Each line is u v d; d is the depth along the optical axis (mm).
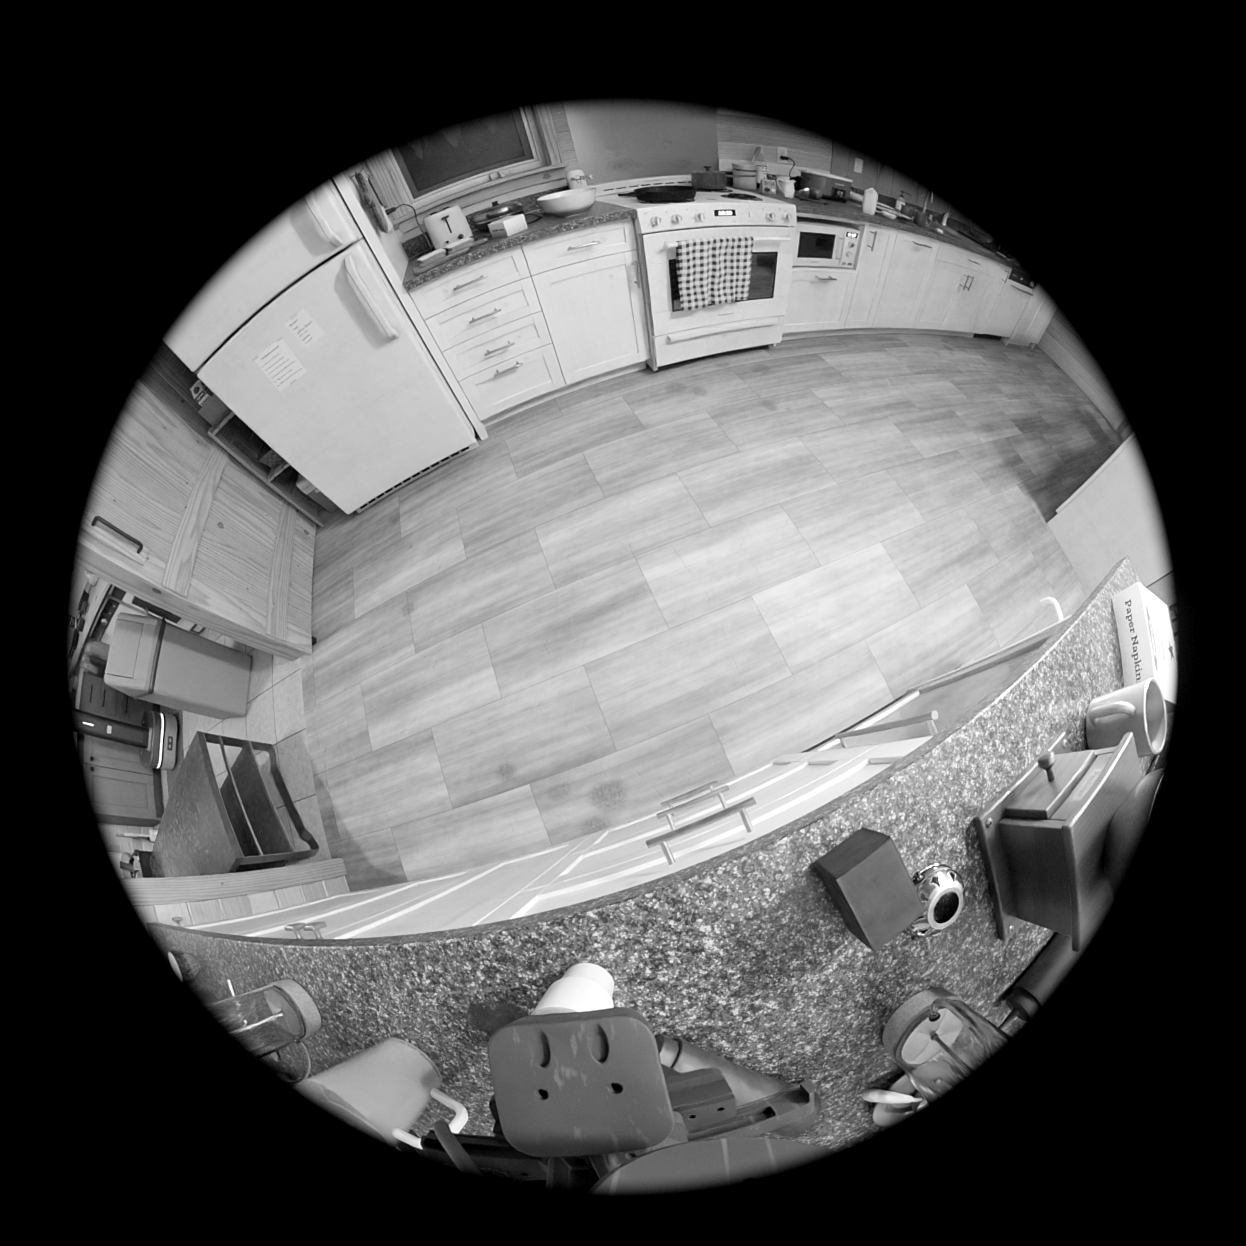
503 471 1605
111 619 1027
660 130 679
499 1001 241
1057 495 1221
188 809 847
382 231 625
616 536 1416
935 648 1131
